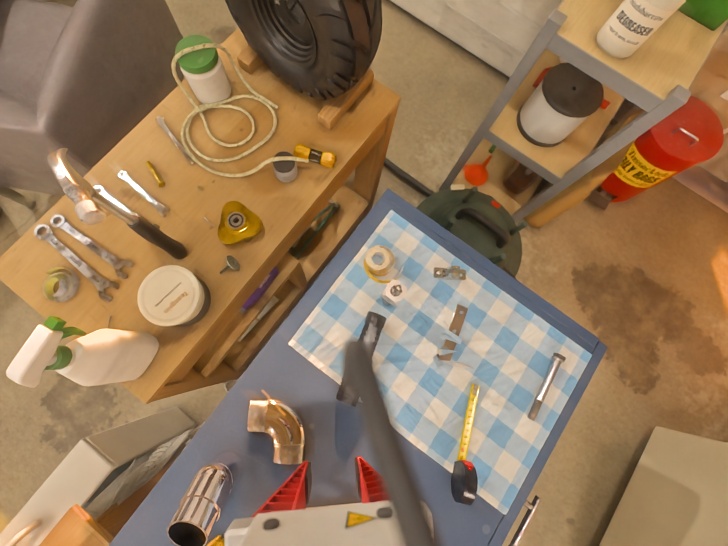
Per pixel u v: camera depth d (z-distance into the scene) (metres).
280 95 0.834
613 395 1.453
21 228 1.493
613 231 1.618
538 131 1.106
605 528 1.340
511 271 1.108
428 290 0.570
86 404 1.352
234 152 0.796
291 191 0.781
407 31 1.817
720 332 1.535
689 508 1.089
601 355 0.562
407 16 1.838
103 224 0.744
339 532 0.119
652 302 1.551
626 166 1.454
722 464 1.087
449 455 0.516
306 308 0.555
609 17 0.818
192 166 0.783
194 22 1.767
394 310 0.560
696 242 1.626
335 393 0.528
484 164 1.438
